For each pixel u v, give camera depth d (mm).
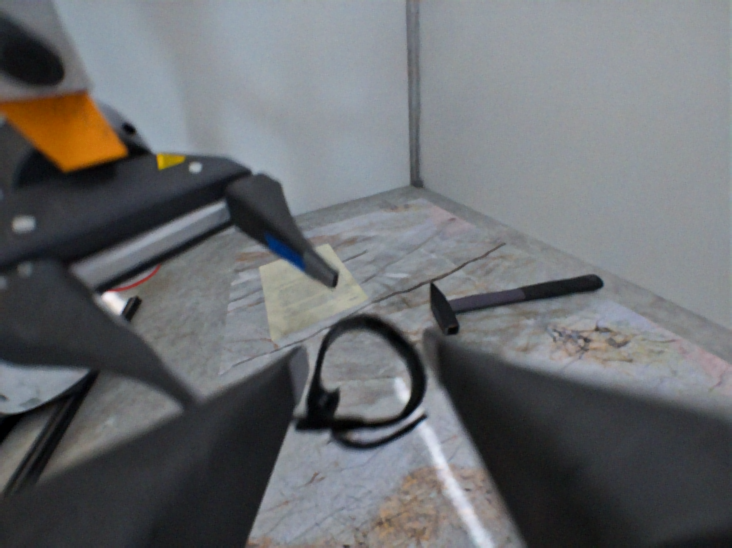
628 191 419
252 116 748
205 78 666
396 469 281
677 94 336
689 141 340
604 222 467
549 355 366
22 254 81
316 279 121
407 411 80
